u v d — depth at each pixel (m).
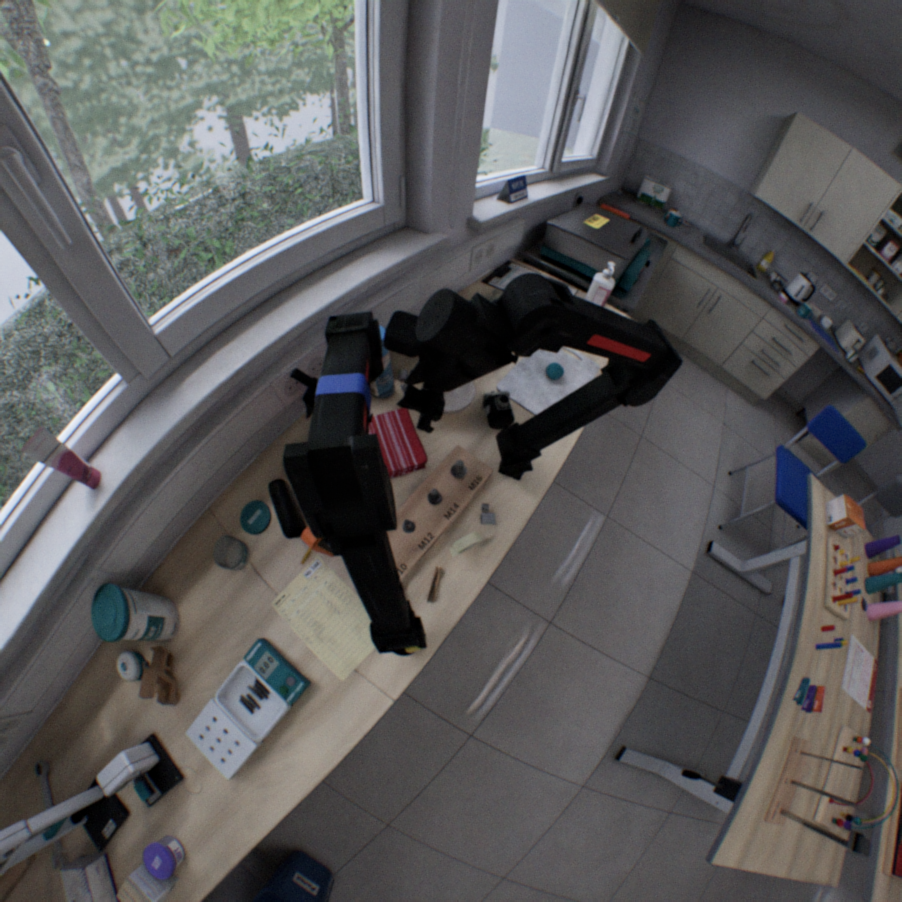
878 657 0.862
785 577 1.306
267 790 0.280
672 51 0.932
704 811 0.596
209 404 0.438
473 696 1.007
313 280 0.602
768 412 2.052
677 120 1.325
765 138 1.019
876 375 1.140
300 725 0.379
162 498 0.418
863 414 1.276
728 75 0.853
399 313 0.362
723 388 2.107
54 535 0.238
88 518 0.275
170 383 0.429
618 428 1.772
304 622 0.491
